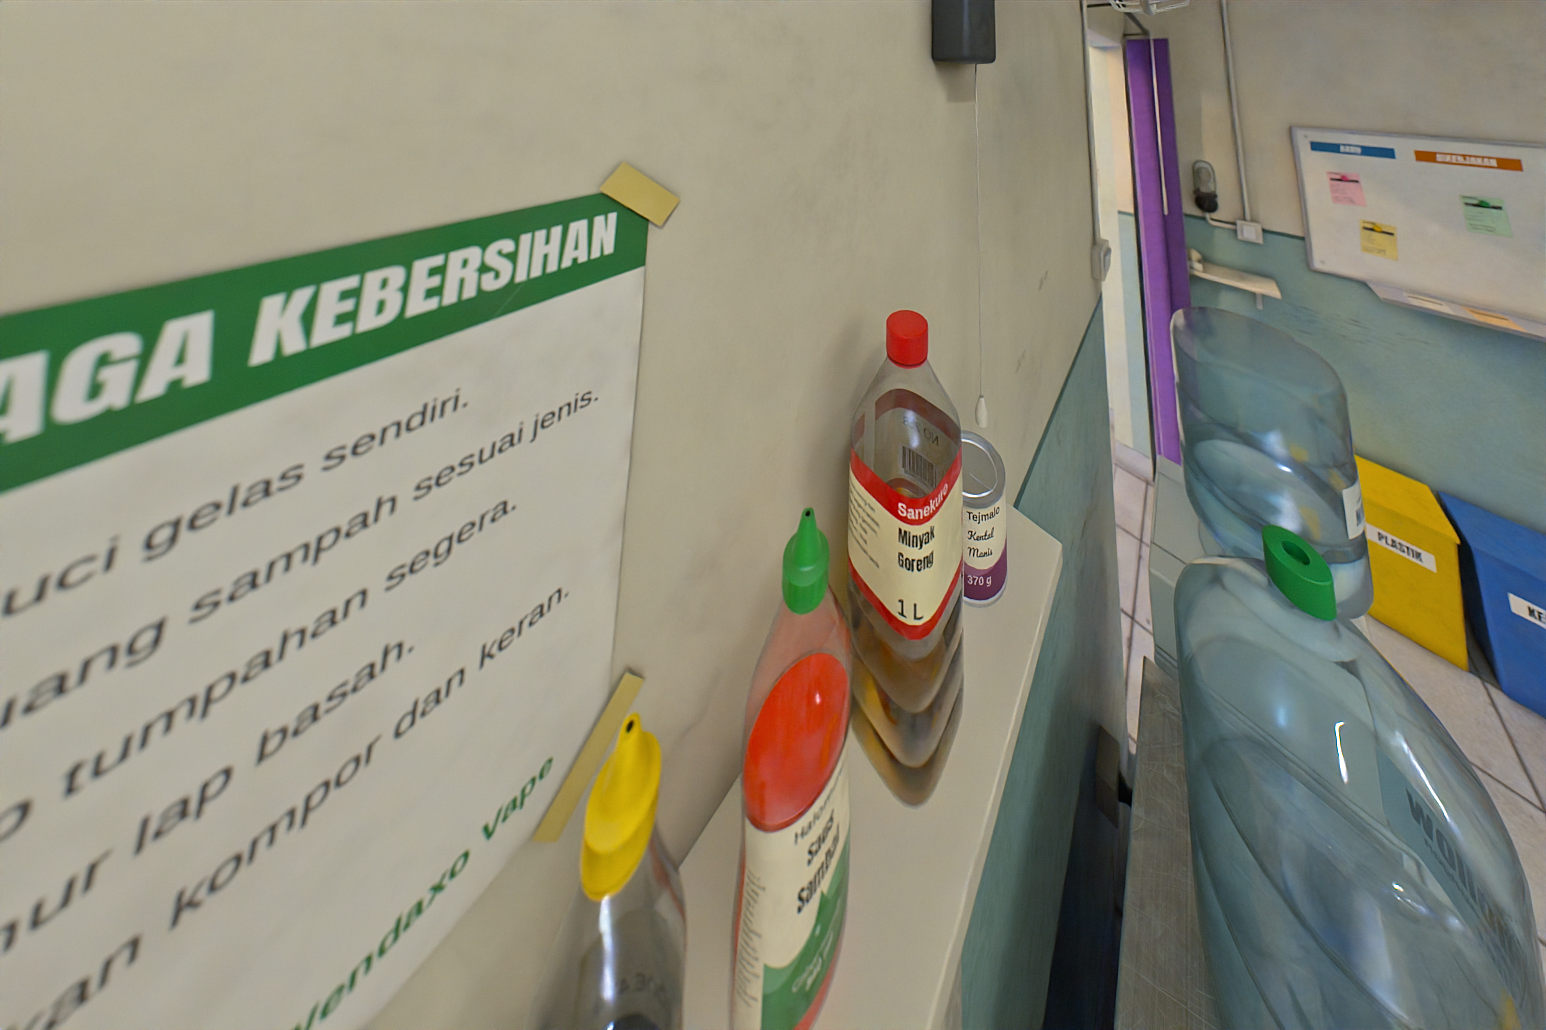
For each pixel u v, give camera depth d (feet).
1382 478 4.790
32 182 0.379
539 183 0.671
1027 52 2.779
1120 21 6.989
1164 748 2.016
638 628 0.734
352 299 0.512
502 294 0.622
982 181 2.044
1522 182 4.572
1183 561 2.541
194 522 0.423
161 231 0.425
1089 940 2.435
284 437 0.467
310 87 0.503
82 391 0.386
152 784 0.398
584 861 0.485
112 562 0.391
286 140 0.487
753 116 1.007
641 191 0.783
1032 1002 1.809
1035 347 2.468
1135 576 4.808
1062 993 2.070
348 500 0.498
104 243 0.402
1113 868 2.932
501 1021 0.569
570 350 0.682
